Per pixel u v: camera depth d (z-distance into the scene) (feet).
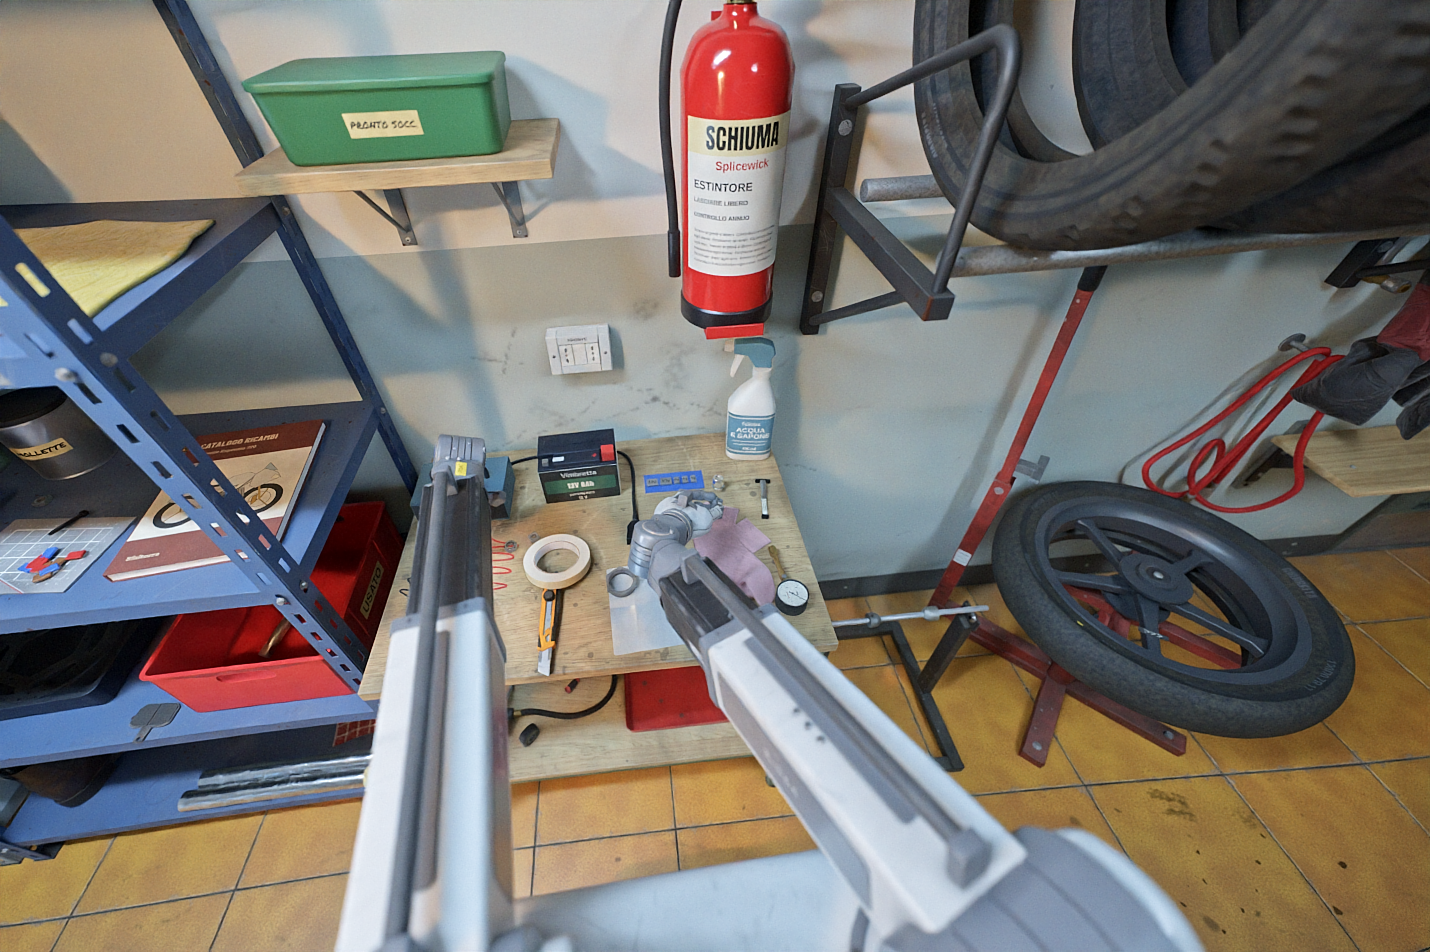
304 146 2.072
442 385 3.572
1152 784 4.480
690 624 1.922
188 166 2.635
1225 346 3.969
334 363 3.392
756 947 1.425
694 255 2.668
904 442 4.317
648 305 3.329
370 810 1.238
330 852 4.312
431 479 3.417
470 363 3.482
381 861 1.156
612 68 2.519
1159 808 4.365
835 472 4.474
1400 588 5.701
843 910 1.472
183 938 4.005
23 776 3.941
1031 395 4.109
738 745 3.999
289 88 1.937
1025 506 4.449
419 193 2.793
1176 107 1.395
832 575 5.479
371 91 1.976
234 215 2.520
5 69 2.366
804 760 1.366
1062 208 1.650
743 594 1.968
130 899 4.183
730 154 2.295
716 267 2.638
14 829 4.204
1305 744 4.683
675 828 4.342
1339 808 4.361
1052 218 1.685
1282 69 1.121
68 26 2.291
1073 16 2.569
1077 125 2.879
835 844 1.308
